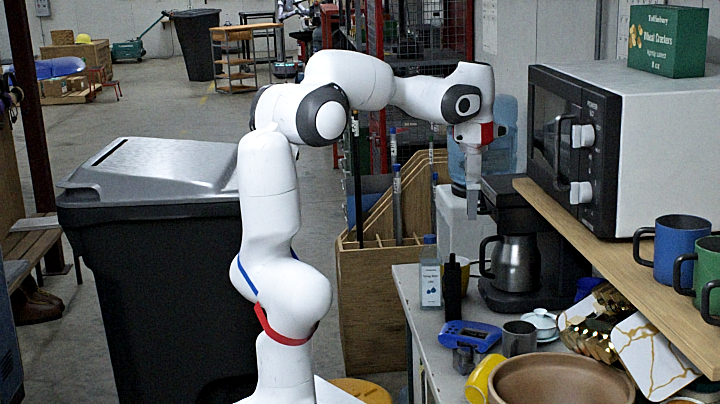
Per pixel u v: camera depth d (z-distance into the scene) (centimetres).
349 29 635.7
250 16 1466.5
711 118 139.9
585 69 168.6
